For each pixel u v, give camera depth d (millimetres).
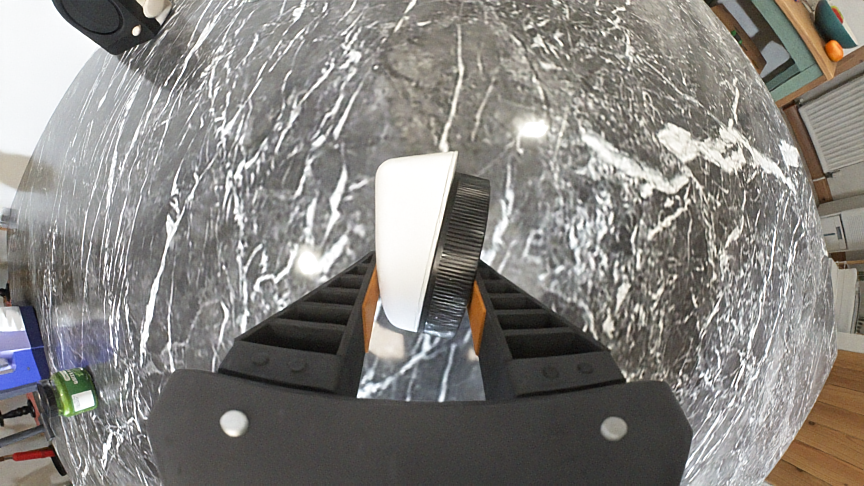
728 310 184
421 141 209
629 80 209
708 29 216
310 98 217
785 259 181
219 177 214
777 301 177
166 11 237
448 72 214
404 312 131
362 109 214
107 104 241
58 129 254
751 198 192
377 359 196
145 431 193
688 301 188
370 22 223
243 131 217
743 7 475
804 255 178
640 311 191
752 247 188
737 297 184
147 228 214
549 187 203
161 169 219
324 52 221
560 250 198
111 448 190
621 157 203
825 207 726
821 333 159
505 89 211
